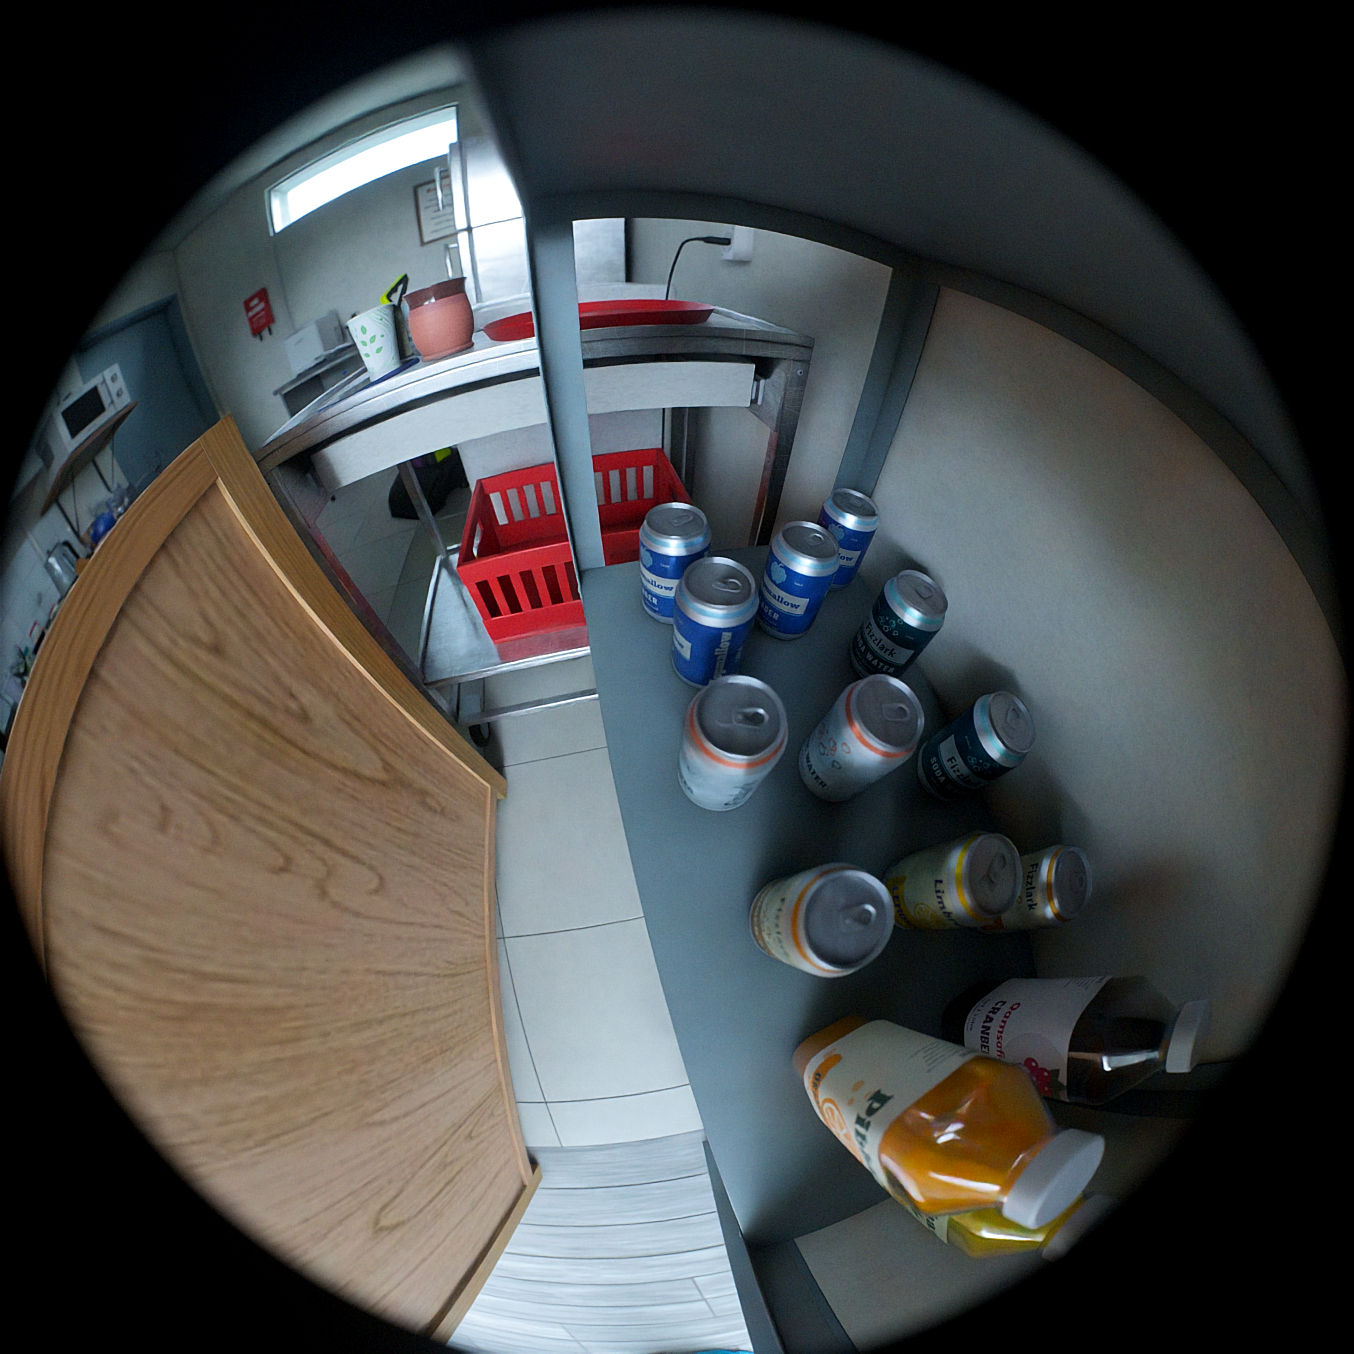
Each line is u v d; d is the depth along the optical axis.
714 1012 0.227
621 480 0.776
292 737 0.258
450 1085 0.315
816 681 0.376
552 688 1.004
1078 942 0.170
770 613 0.371
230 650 0.182
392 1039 0.262
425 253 0.905
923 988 0.222
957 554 0.303
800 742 0.342
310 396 1.196
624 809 0.309
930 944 0.242
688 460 0.805
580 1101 0.500
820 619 0.418
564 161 0.061
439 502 1.444
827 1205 0.108
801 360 0.322
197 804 0.133
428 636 0.713
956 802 0.309
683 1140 0.452
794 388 0.353
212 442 0.113
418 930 0.405
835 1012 0.221
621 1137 0.454
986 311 0.144
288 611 0.255
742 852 0.292
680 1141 0.451
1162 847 0.106
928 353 0.230
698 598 0.277
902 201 0.062
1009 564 0.245
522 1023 0.591
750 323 0.380
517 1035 0.573
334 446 0.295
